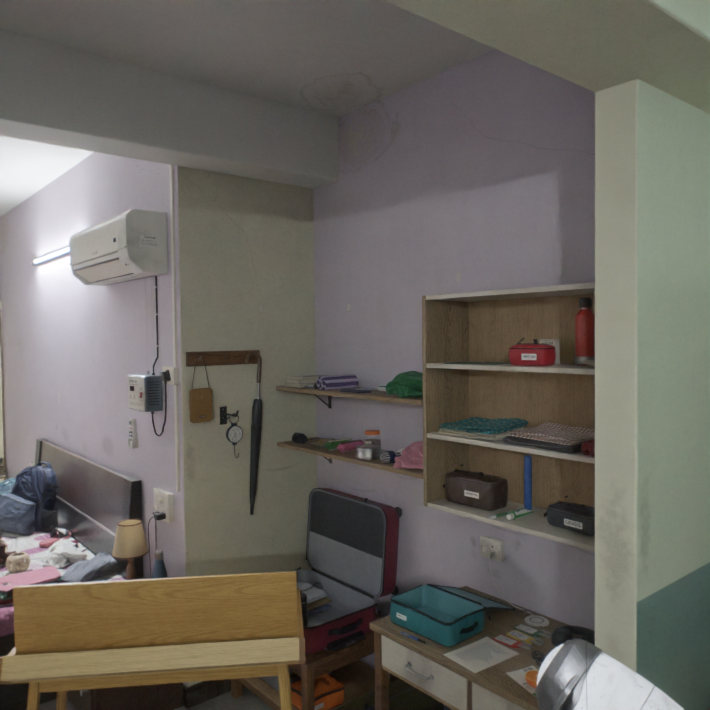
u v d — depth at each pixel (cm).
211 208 318.8
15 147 385.0
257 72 280.1
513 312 256.1
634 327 154.4
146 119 273.7
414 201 297.6
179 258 308.7
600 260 160.6
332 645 280.3
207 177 317.1
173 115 281.3
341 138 337.3
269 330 341.4
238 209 328.3
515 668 209.0
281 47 256.2
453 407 268.7
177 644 225.0
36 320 513.4
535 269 248.6
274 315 343.2
